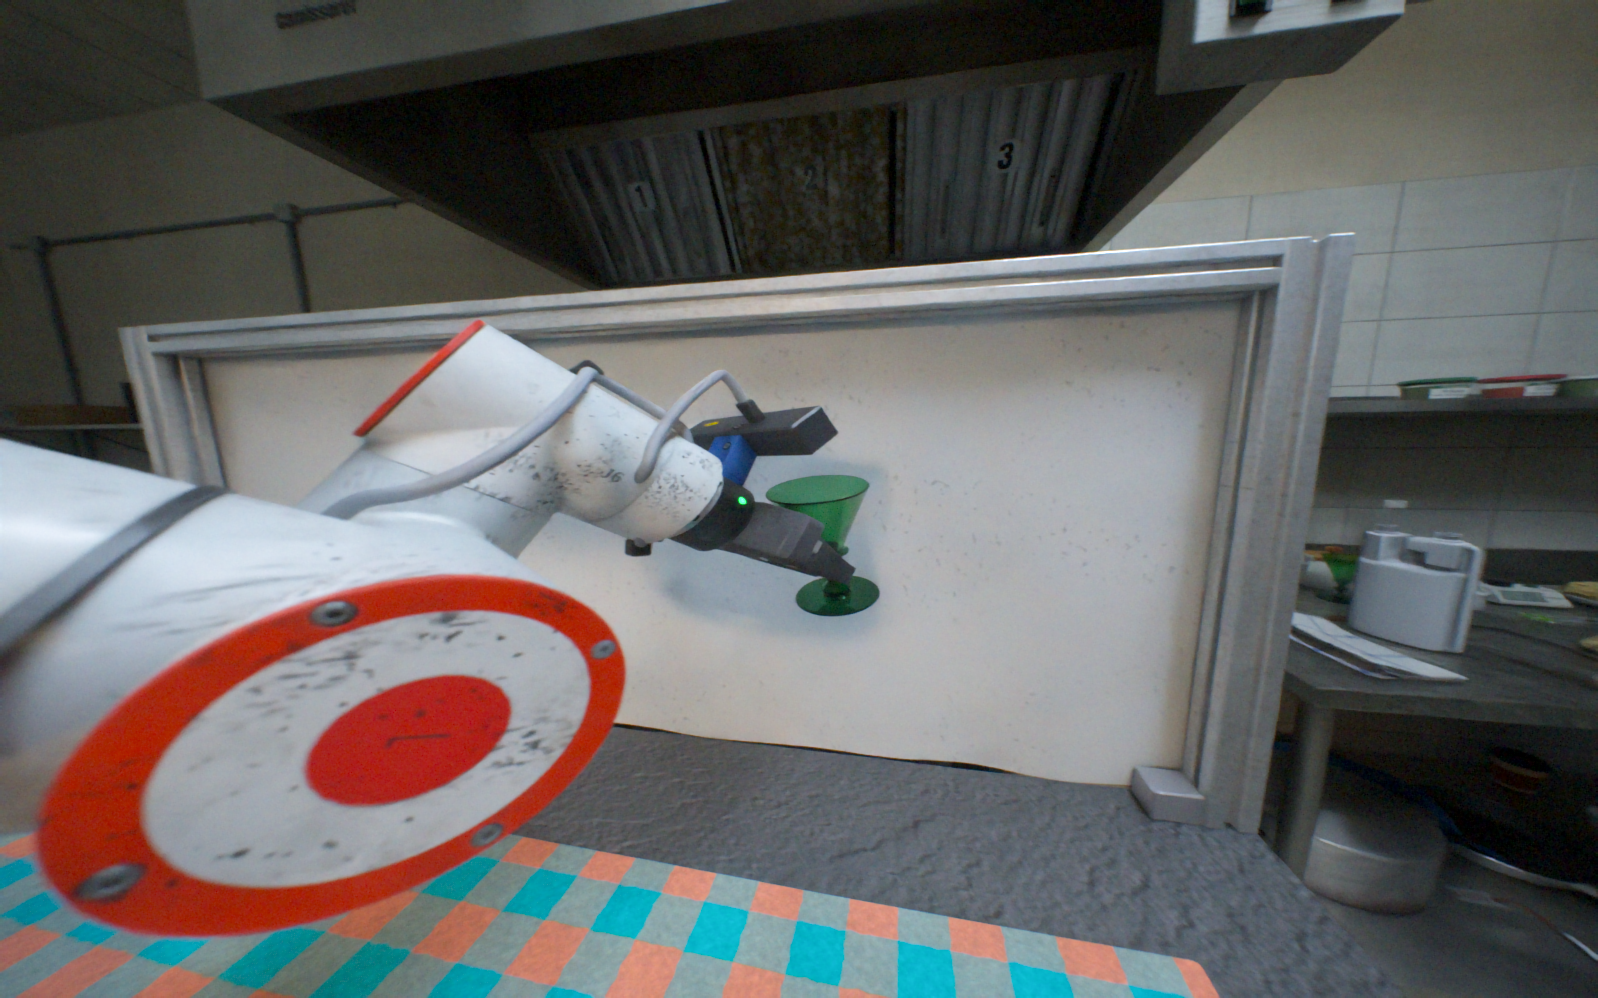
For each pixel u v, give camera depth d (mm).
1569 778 1178
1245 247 339
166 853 70
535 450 196
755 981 295
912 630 479
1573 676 695
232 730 74
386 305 1656
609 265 1340
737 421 316
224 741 73
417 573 92
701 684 533
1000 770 1147
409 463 176
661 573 524
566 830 414
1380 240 1122
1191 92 757
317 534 99
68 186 1830
